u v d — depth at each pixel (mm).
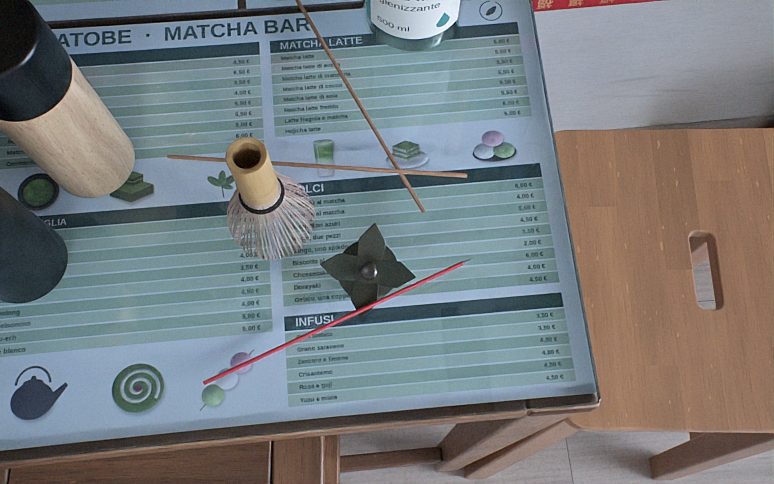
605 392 807
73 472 785
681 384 811
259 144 427
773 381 813
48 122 434
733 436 1084
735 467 1501
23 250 458
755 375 814
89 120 462
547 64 1351
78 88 442
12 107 411
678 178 883
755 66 1432
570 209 870
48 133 443
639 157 890
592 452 1506
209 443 492
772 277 847
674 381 812
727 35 1321
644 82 1446
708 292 1607
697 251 1224
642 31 1282
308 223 506
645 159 890
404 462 1257
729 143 896
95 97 470
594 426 797
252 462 789
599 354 820
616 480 1491
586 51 1323
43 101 418
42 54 399
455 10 537
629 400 805
